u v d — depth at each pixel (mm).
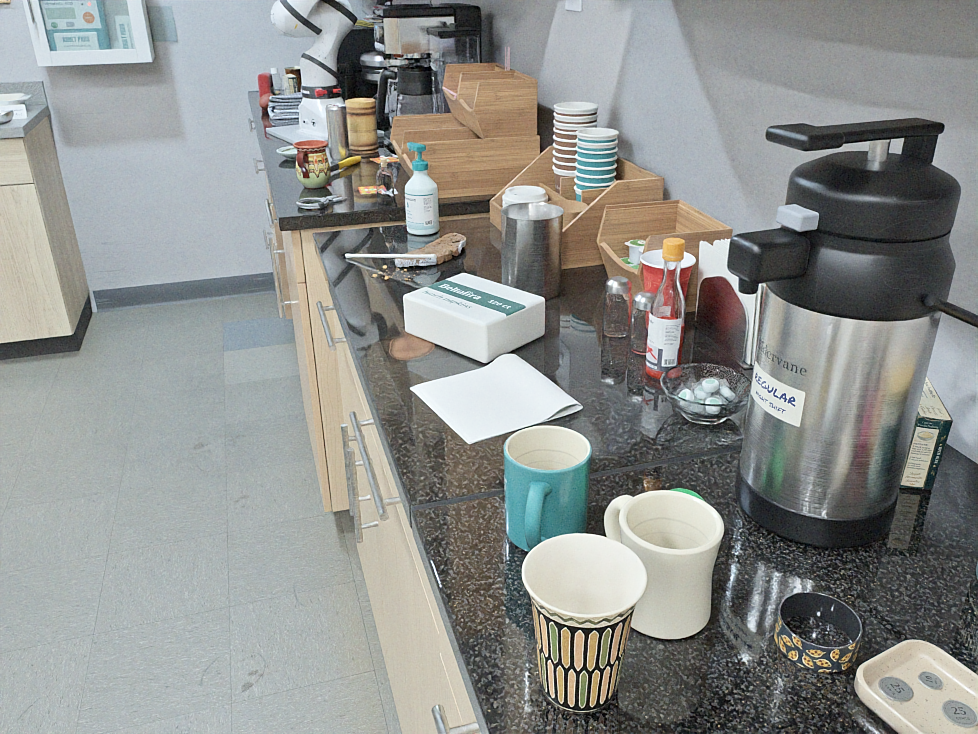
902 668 651
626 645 616
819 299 694
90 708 1750
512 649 678
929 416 840
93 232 3573
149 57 3196
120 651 1893
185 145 3536
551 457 821
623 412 1027
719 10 1284
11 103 3057
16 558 2190
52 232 3144
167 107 3454
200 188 3626
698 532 707
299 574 2125
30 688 1799
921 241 665
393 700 1763
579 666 593
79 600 2045
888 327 685
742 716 616
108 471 2559
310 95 2545
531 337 1207
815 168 700
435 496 870
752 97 1233
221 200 3673
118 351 3341
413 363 1155
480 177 1948
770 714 618
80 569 2149
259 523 2318
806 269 695
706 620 695
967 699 624
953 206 667
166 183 3577
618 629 583
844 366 706
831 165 691
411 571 1104
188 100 3466
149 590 2076
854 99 1030
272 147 2478
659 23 1466
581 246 1490
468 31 2194
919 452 853
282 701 1763
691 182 1435
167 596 2056
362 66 2883
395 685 1557
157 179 3559
